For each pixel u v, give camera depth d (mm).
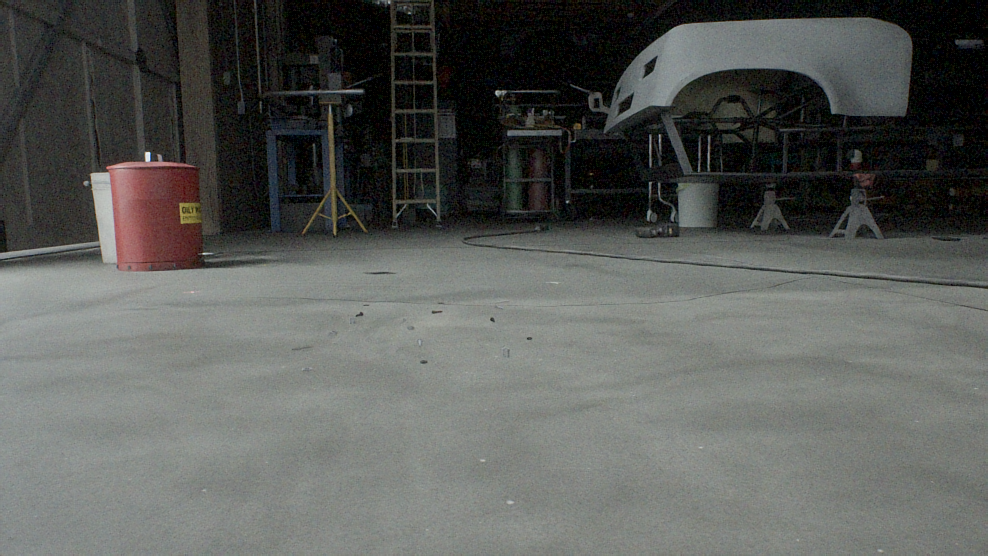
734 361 973
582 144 7733
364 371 947
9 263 2889
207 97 5197
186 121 5202
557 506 521
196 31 5136
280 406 789
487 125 14344
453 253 3079
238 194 6001
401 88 7678
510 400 799
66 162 3683
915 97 3454
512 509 517
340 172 6313
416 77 13062
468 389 849
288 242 4158
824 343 1083
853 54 3414
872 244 3252
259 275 2249
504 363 982
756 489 546
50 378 934
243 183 6168
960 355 989
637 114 3891
